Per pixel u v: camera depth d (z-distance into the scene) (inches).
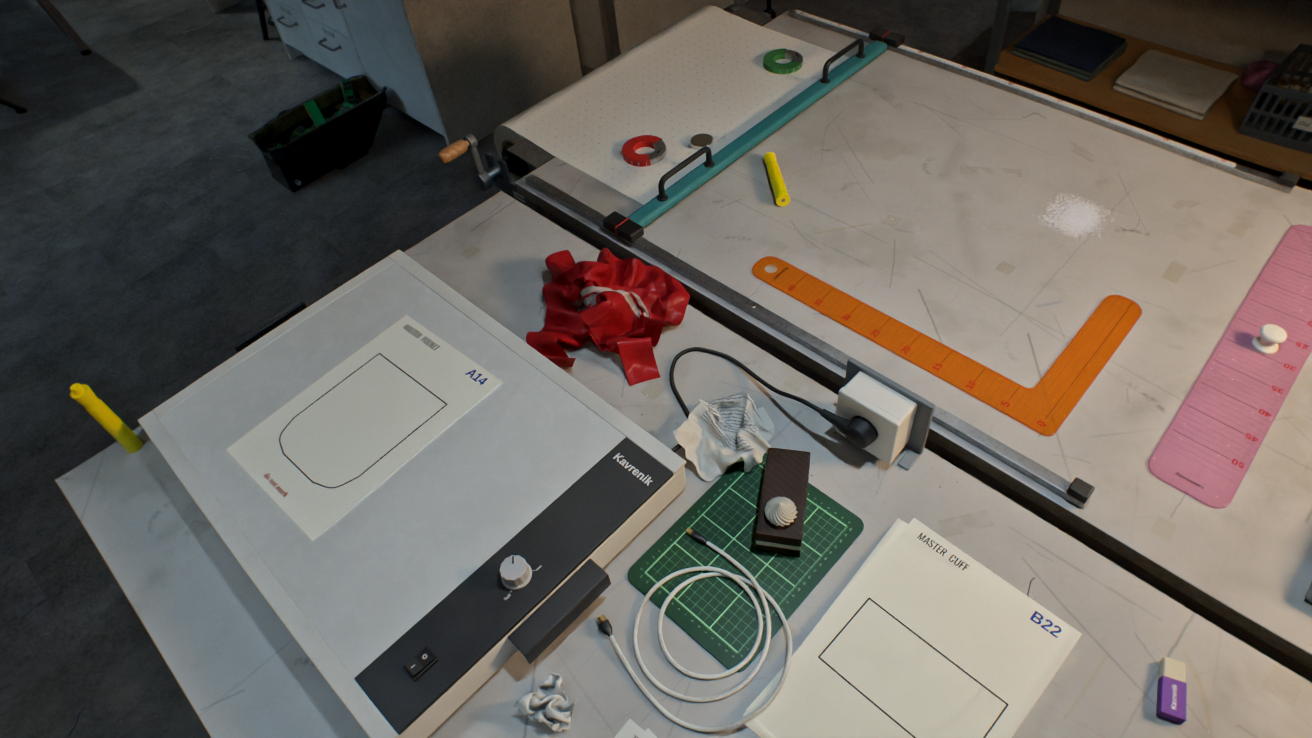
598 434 39.31
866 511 38.17
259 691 34.42
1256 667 32.10
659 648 34.57
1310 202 50.21
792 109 59.65
